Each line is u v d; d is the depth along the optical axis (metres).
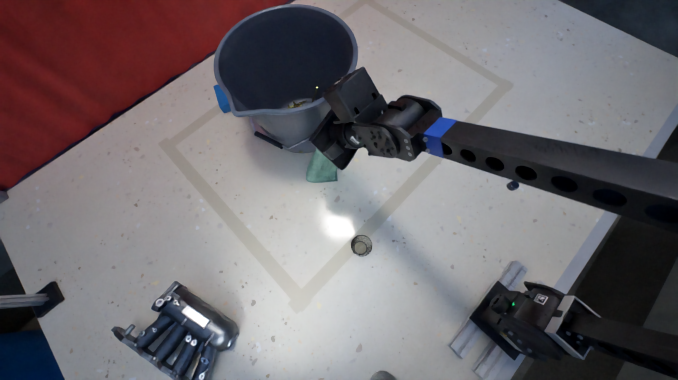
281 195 0.705
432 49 0.881
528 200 0.675
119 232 0.683
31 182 0.747
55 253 0.668
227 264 0.642
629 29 1.858
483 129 0.256
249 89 0.658
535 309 0.402
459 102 0.797
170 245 0.665
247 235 0.667
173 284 0.557
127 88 0.797
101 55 0.693
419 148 0.311
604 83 0.803
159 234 0.677
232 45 0.569
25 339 1.051
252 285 0.622
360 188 0.704
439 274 0.616
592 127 0.748
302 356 0.564
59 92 0.680
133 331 0.594
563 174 0.197
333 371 0.552
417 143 0.305
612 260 1.202
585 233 0.639
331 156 0.463
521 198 0.677
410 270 0.622
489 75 0.831
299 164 0.738
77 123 0.763
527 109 0.778
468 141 0.254
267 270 0.633
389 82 0.835
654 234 1.120
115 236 0.679
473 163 0.263
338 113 0.385
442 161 0.725
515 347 0.497
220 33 0.886
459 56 0.865
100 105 0.779
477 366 0.536
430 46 0.886
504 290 0.549
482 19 0.926
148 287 0.629
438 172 0.713
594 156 0.191
